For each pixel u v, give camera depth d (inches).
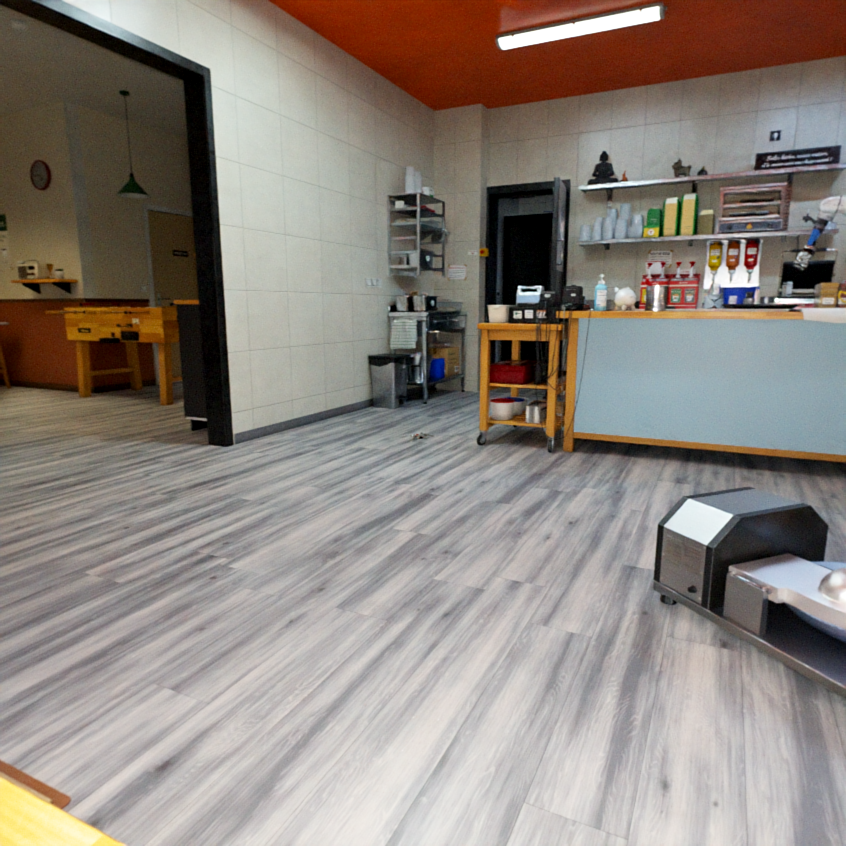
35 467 142.17
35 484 128.50
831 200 125.38
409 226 232.10
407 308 232.13
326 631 70.08
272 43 166.02
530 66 208.37
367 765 49.58
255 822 44.11
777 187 204.05
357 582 82.54
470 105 248.26
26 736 52.99
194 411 182.20
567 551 92.91
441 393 263.05
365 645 67.17
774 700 57.69
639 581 82.73
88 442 168.44
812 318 123.76
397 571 85.96
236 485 127.58
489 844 42.28
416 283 253.72
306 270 187.39
